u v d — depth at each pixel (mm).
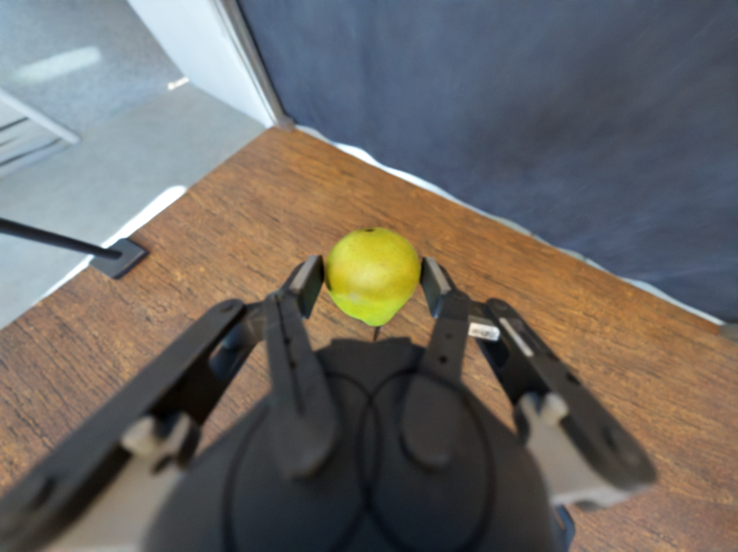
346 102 393
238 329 76
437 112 324
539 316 361
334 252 118
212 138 1416
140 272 324
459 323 70
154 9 1153
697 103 200
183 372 54
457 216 438
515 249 417
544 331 351
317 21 293
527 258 411
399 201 439
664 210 283
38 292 918
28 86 1446
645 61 189
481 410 51
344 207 417
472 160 361
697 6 158
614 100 220
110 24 1880
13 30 1697
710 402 330
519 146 303
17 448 232
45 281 940
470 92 282
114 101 1470
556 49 209
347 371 58
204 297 318
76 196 1132
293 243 372
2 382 254
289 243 371
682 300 396
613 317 375
